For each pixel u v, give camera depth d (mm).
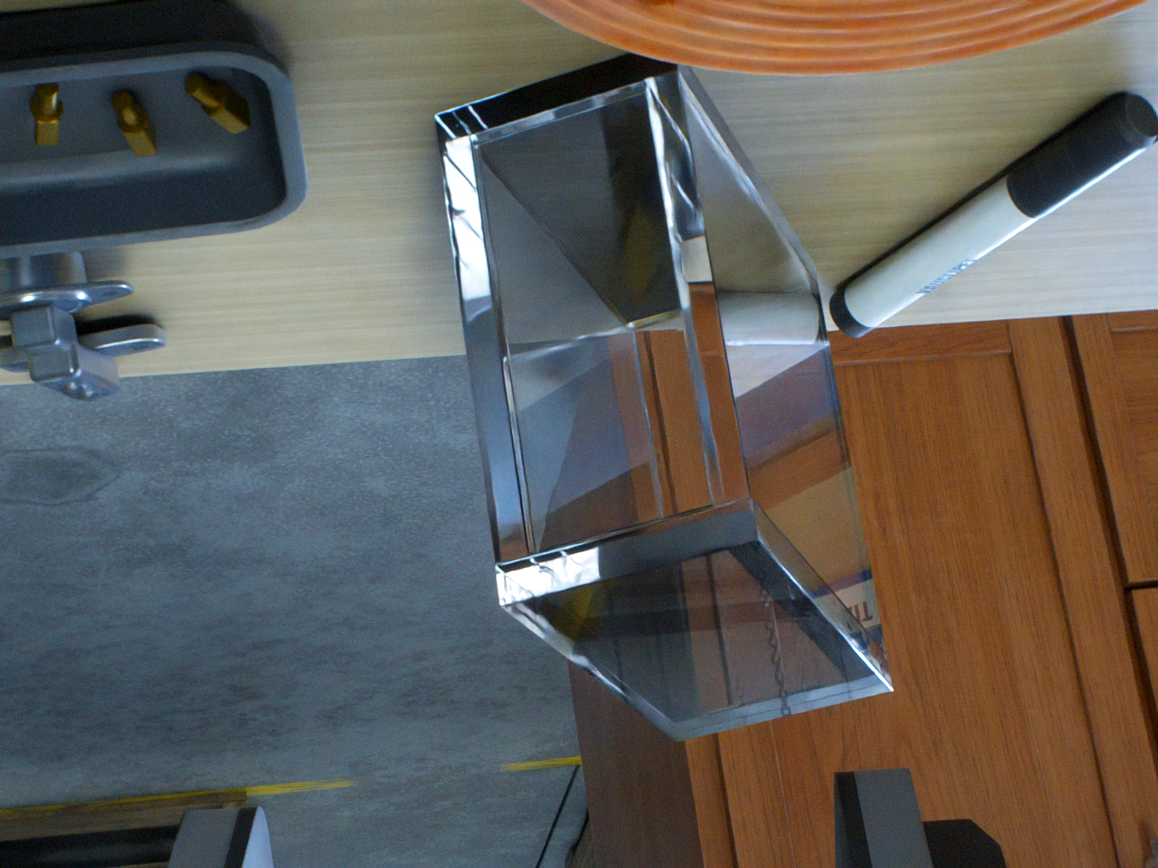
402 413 2970
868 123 761
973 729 2336
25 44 640
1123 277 883
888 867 213
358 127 724
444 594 3541
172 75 680
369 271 805
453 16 679
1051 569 2401
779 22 667
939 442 2430
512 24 686
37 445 2916
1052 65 744
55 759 3984
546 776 4439
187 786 4209
